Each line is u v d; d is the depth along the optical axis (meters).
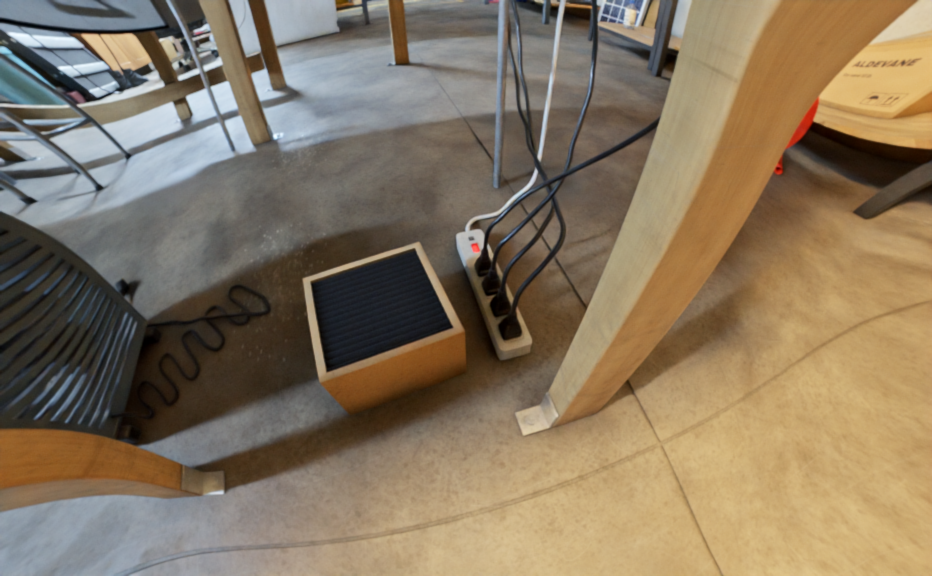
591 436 0.422
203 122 1.252
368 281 0.456
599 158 0.374
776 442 0.378
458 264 0.628
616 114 1.078
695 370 0.472
